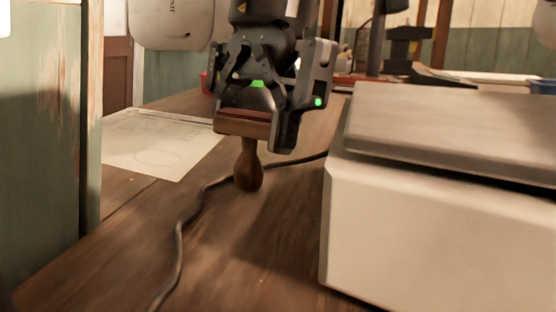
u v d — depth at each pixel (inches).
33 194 9.61
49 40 9.60
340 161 8.99
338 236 8.54
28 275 9.74
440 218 7.55
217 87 16.14
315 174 16.70
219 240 11.35
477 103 12.52
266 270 10.09
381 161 9.10
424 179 8.13
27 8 8.88
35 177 9.61
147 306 8.38
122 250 10.73
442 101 12.72
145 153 18.75
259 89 24.76
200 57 164.06
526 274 7.05
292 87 13.41
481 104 12.37
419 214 7.72
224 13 23.63
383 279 8.17
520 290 7.12
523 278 7.08
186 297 9.00
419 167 8.81
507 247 7.13
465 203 7.37
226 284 9.49
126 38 115.81
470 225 7.34
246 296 9.12
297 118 12.92
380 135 8.48
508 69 117.42
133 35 25.52
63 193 10.63
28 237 9.61
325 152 16.94
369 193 8.13
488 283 7.32
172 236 11.48
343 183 8.37
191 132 22.67
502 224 7.12
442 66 59.70
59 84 10.07
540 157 7.43
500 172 7.34
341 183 8.39
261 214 12.99
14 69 8.70
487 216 7.21
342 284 8.60
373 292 8.30
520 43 115.73
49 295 8.99
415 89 15.12
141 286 9.32
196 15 23.72
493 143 8.19
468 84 40.61
